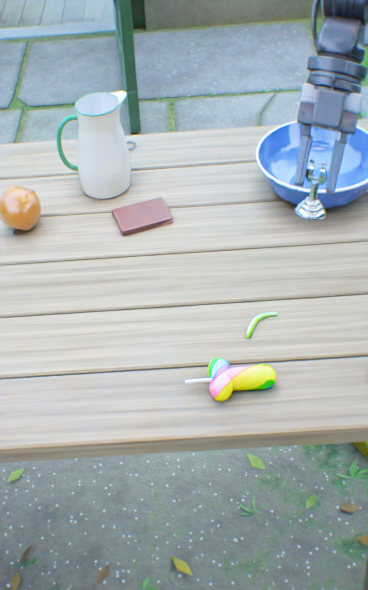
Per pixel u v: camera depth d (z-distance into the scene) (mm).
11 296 1429
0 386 1273
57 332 1354
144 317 1367
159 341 1323
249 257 1465
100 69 3782
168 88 3606
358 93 952
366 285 1389
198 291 1407
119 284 1434
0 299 1426
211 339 1319
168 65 3769
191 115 3420
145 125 3385
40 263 1492
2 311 1402
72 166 1613
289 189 1498
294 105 3422
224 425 1187
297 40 3877
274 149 1642
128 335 1338
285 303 1370
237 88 3568
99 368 1288
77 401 1240
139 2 4013
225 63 3748
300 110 959
